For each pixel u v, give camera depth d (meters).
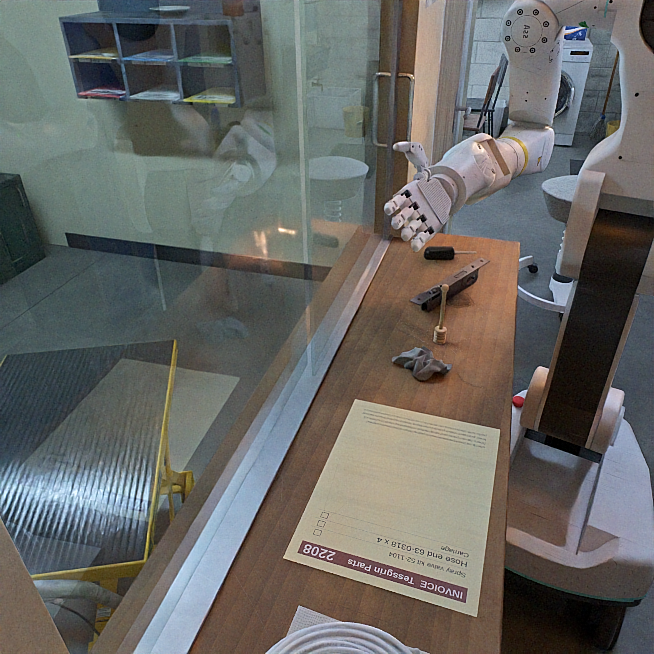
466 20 2.143
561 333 1.242
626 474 1.502
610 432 1.264
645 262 1.067
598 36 5.238
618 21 0.892
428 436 0.779
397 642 0.488
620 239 1.082
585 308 1.181
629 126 0.969
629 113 0.958
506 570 1.453
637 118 0.956
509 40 0.996
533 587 1.514
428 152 1.526
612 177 1.031
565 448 1.754
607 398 1.287
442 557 0.623
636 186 1.019
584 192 1.057
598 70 5.380
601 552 1.339
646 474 1.504
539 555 1.368
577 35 5.110
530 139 1.095
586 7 0.906
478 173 0.856
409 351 0.928
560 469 1.621
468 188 0.842
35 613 0.284
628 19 0.884
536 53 0.991
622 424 1.660
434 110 1.514
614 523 1.375
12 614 0.269
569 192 2.623
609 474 1.503
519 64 1.042
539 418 1.338
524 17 0.957
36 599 0.283
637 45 0.898
